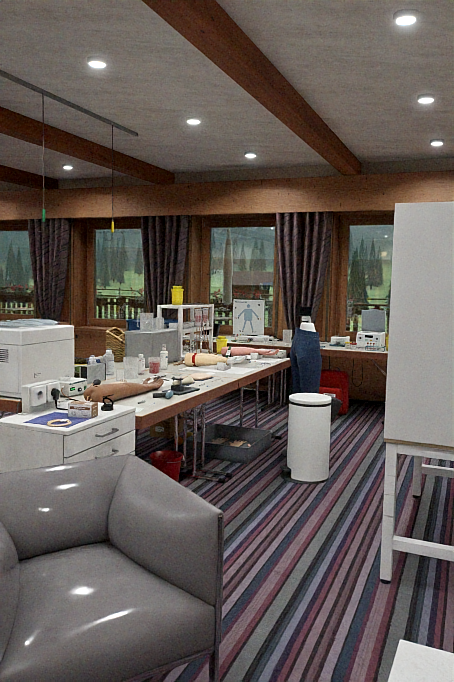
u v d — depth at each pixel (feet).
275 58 12.001
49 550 6.533
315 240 22.351
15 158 22.640
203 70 12.773
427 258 8.454
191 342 18.297
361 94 14.137
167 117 16.500
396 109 15.272
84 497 6.800
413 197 20.806
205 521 5.773
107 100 15.062
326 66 12.377
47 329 11.049
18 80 13.524
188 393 11.489
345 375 20.548
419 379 8.627
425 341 8.552
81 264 27.817
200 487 13.218
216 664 5.872
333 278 22.988
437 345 8.489
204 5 9.176
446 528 11.273
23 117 16.571
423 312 8.533
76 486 6.827
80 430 7.938
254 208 23.089
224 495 12.755
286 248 22.747
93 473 7.054
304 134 15.965
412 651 3.704
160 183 24.503
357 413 21.238
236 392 24.777
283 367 16.605
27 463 7.972
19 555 6.382
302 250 23.121
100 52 11.893
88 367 12.243
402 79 13.050
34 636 5.080
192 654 5.722
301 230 22.859
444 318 8.422
